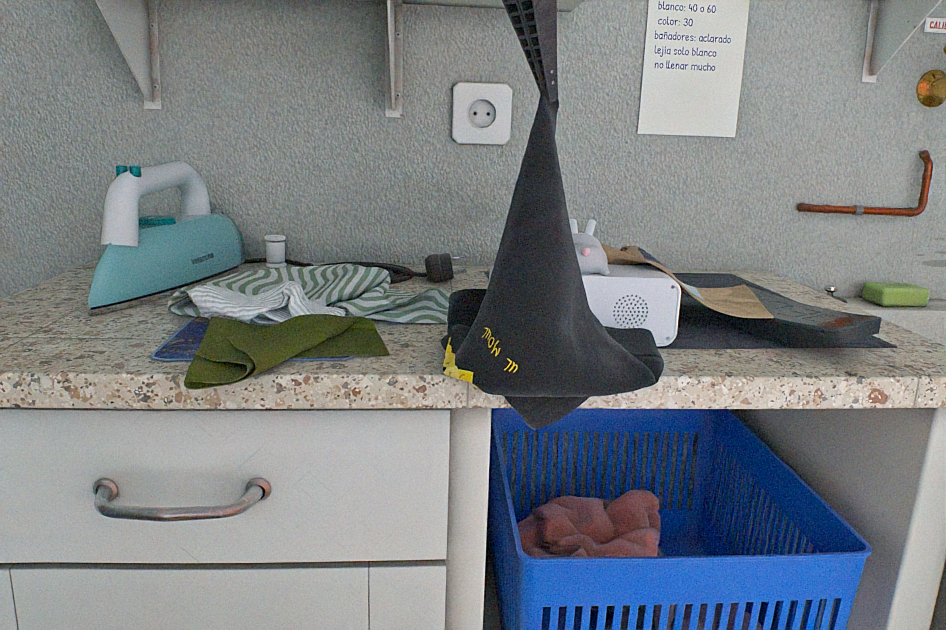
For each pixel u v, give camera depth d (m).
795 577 0.706
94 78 0.955
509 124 1.009
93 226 1.005
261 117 0.987
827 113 1.053
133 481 0.596
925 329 1.062
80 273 0.911
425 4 0.962
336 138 1.003
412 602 0.648
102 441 0.585
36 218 0.995
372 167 1.017
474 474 0.642
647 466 1.124
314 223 1.030
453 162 1.025
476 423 0.630
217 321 0.646
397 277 0.932
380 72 0.986
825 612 0.722
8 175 0.977
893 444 0.731
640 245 1.080
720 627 0.717
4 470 0.584
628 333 0.636
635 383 0.572
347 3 0.960
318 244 1.038
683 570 0.694
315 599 0.639
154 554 0.615
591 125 1.028
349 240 1.041
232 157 0.998
